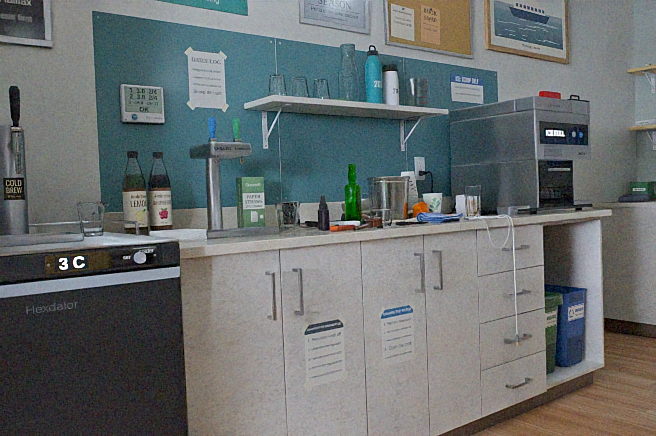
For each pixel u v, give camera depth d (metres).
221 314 1.616
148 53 2.111
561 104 2.699
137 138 2.089
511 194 2.693
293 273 1.758
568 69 3.745
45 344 1.272
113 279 1.358
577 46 3.808
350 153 2.672
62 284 1.292
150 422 1.412
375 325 1.954
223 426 1.621
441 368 2.147
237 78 2.326
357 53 2.695
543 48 3.548
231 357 1.635
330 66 2.602
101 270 1.343
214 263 1.603
